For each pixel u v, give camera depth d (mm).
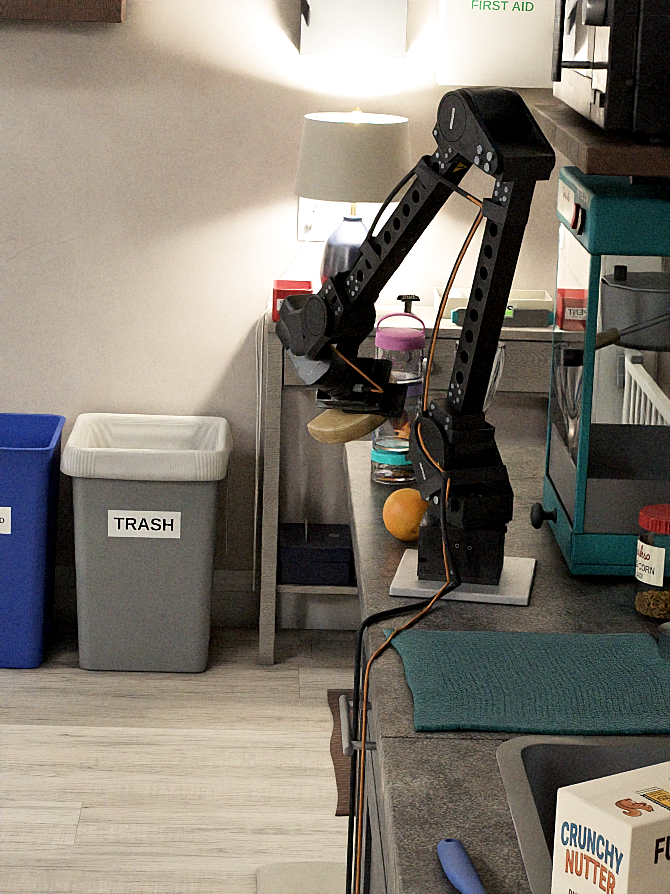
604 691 2282
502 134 2516
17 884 3884
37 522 4873
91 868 3959
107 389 5180
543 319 4915
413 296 5007
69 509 5247
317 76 5018
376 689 2276
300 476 5242
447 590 2557
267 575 5000
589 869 1225
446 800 1997
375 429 2957
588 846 1224
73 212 5079
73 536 5263
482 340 2561
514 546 2808
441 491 2571
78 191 5067
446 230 5110
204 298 5134
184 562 4905
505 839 1917
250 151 5055
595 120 2497
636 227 2562
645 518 2510
